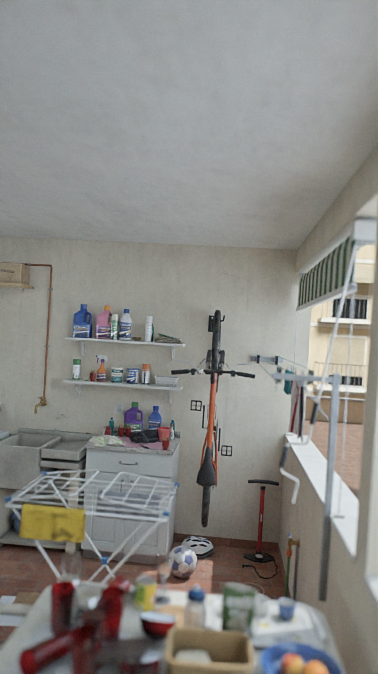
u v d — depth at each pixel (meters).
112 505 2.780
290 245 4.137
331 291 2.800
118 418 4.451
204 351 4.382
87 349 4.471
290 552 3.208
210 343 4.377
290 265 4.313
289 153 2.113
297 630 1.845
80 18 1.281
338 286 2.622
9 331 4.531
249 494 4.357
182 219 3.444
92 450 3.920
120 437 4.237
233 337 4.359
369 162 2.060
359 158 2.121
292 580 3.412
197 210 3.171
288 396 4.322
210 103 1.704
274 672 1.574
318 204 2.863
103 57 1.458
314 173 2.343
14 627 3.020
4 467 3.964
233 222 3.439
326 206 2.894
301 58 1.400
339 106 1.668
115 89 1.647
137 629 1.796
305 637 1.804
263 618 1.910
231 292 4.358
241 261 4.349
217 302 4.369
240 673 1.456
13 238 4.522
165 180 2.591
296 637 1.798
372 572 1.755
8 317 4.531
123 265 4.437
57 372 4.496
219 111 1.760
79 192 2.921
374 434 1.755
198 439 4.392
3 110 1.862
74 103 1.768
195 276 4.384
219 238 4.028
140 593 1.912
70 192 2.933
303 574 2.999
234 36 1.317
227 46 1.364
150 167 2.402
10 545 4.140
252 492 4.355
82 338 4.257
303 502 3.162
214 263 4.369
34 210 3.448
